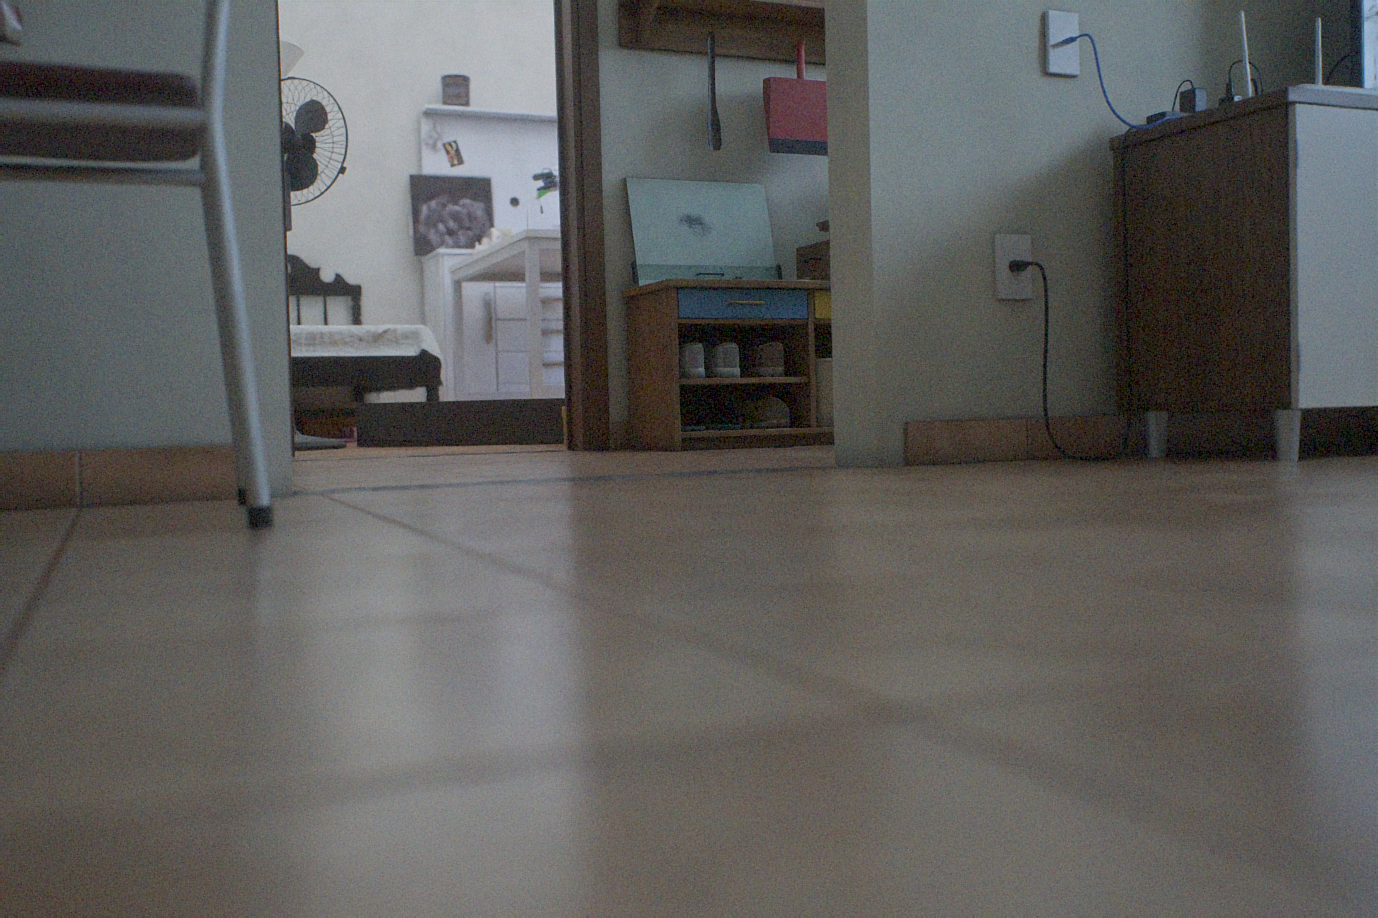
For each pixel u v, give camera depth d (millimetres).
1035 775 401
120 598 856
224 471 1877
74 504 1800
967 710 487
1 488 1765
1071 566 892
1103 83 2500
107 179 1655
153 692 557
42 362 1789
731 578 876
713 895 309
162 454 1844
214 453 1871
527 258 5652
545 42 7894
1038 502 1445
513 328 7360
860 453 2369
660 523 1306
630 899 308
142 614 783
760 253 3814
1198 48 2591
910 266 2337
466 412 4576
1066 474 1953
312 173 4596
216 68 1360
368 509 1605
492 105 7774
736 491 1762
